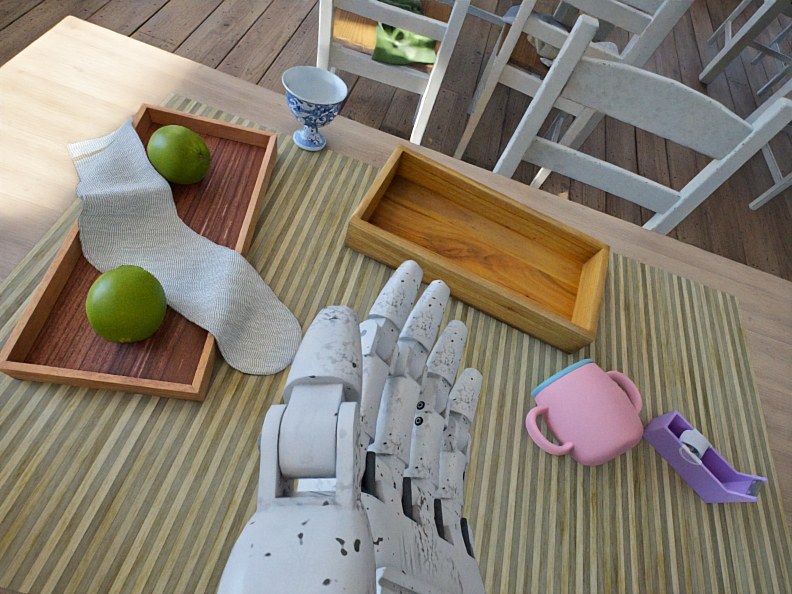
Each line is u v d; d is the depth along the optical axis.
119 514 0.338
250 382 0.409
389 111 1.801
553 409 0.415
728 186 2.123
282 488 0.064
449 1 2.067
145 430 0.370
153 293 0.371
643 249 0.632
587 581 0.395
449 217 0.554
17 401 0.358
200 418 0.384
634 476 0.455
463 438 0.176
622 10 1.119
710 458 0.457
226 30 1.803
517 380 0.477
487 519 0.400
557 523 0.413
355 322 0.090
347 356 0.077
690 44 2.806
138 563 0.327
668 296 0.594
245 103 0.585
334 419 0.065
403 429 0.141
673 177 2.051
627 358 0.527
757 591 0.427
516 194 0.624
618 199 1.875
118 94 0.541
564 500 0.425
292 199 0.523
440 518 0.140
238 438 0.383
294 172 0.544
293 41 1.872
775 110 0.638
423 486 0.143
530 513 0.412
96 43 0.573
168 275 0.427
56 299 0.394
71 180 0.469
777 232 2.032
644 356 0.534
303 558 0.051
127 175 0.451
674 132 0.696
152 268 0.426
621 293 0.576
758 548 0.449
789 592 0.434
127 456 0.358
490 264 0.532
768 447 0.512
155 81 0.566
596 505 0.430
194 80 0.583
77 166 0.475
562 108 1.414
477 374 0.189
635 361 0.527
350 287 0.484
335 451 0.062
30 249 0.423
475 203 0.556
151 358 0.390
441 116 1.865
